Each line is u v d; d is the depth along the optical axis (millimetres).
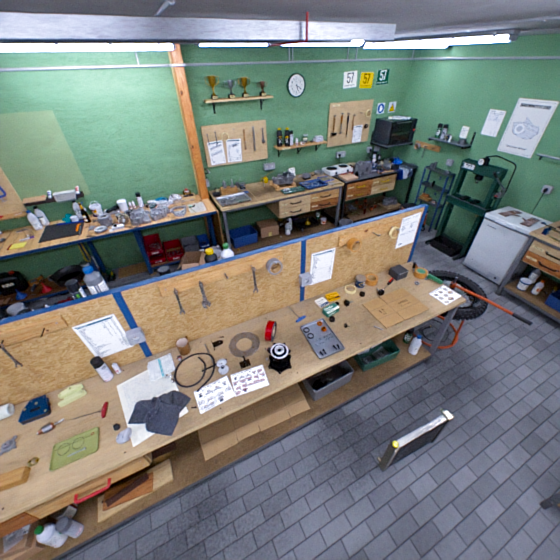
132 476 1923
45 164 3113
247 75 3508
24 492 1276
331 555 1716
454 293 2288
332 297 2243
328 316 2092
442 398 2486
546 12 1324
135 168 3523
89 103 2998
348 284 2401
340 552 1725
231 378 1713
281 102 3867
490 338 3000
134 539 1787
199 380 1692
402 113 4832
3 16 851
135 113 3219
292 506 1905
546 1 1035
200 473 1930
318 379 2446
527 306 3368
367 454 2146
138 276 3960
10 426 1509
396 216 2205
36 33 898
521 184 3546
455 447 2175
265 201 3818
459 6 1106
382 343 2771
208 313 1886
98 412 1561
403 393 2528
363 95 4353
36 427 1502
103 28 957
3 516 1210
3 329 1352
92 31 949
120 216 3272
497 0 996
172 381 1689
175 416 1528
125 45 2428
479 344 2940
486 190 3944
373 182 4576
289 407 2277
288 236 4462
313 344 1903
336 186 4219
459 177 3914
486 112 3676
